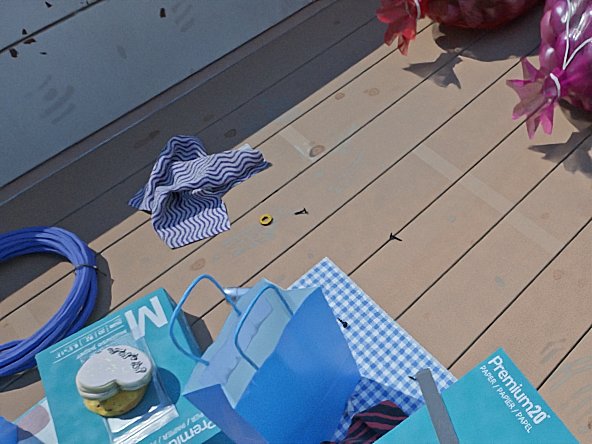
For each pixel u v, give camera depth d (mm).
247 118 1166
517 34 1270
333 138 1123
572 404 802
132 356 755
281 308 719
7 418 838
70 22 1029
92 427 752
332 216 1015
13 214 1053
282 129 1148
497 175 1048
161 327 830
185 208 1037
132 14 1096
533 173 1046
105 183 1085
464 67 1219
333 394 767
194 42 1209
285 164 1091
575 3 1004
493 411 668
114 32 1089
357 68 1236
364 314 901
